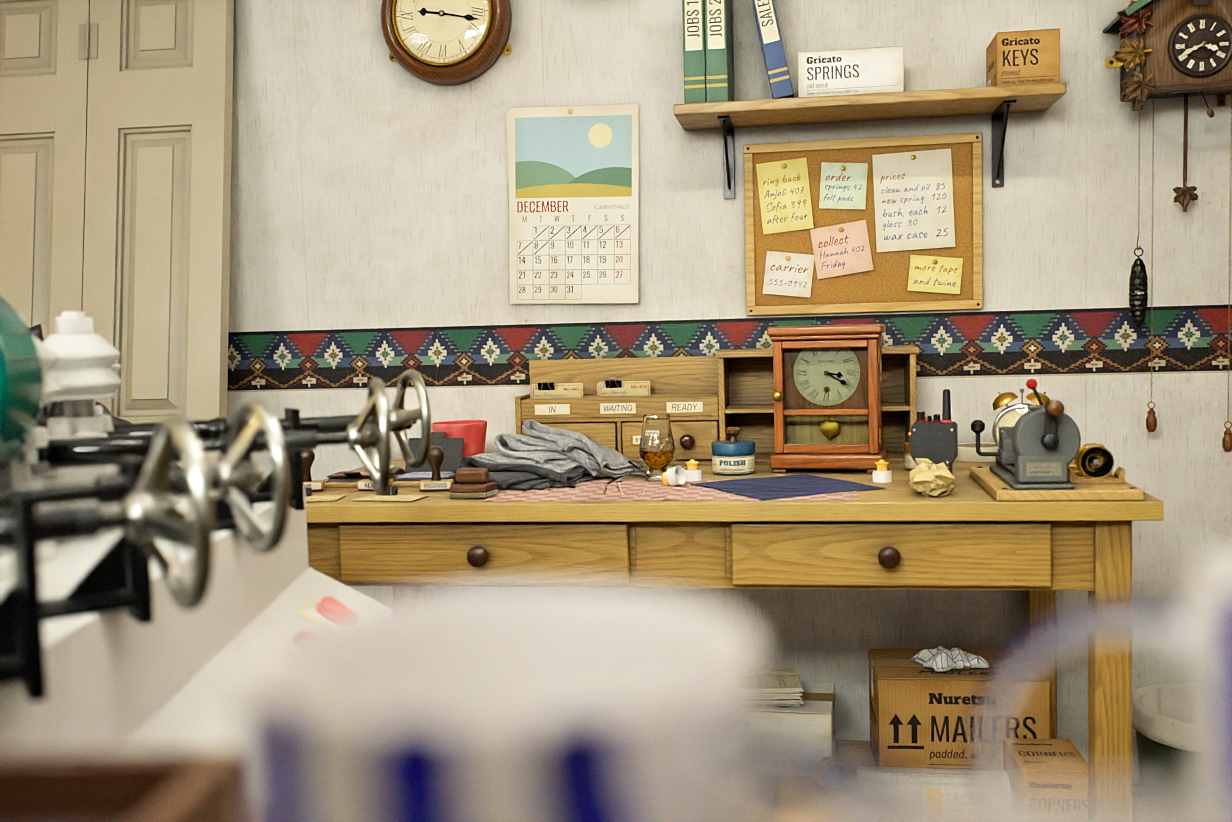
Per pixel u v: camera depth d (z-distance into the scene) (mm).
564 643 260
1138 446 2376
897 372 2412
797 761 181
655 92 2462
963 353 2411
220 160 2501
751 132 2440
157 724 981
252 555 1317
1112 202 2348
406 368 2585
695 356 2477
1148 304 2353
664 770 184
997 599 2438
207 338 2477
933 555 1821
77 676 840
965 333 2408
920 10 2374
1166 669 2400
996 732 276
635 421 2498
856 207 2406
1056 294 2377
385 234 2570
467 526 1926
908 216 2395
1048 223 2369
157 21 2547
